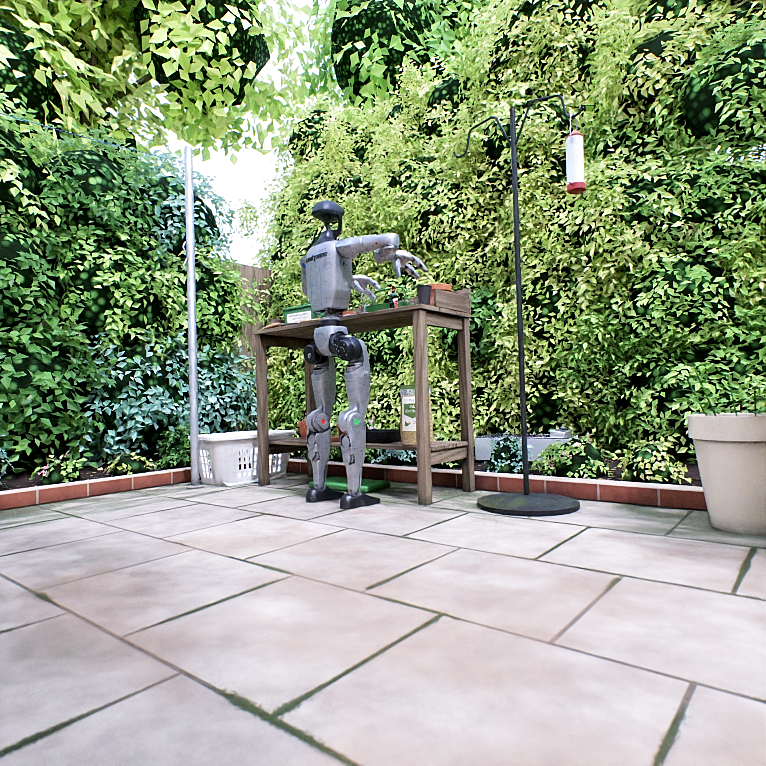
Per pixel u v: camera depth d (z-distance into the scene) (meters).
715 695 0.795
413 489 2.659
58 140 3.714
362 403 2.287
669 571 1.343
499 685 0.837
